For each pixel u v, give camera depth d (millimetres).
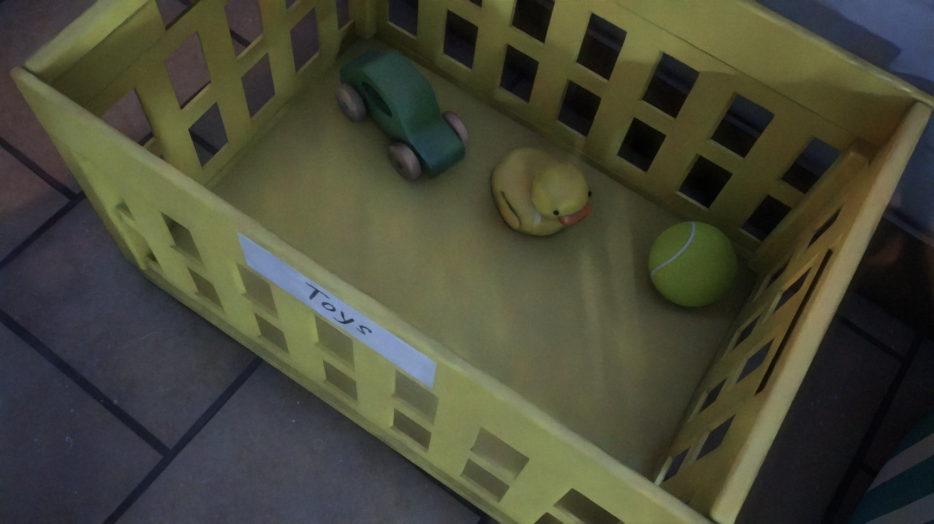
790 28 499
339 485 590
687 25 540
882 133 518
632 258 679
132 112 706
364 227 667
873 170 500
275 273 429
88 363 610
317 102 715
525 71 751
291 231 659
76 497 569
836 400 656
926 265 628
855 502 622
